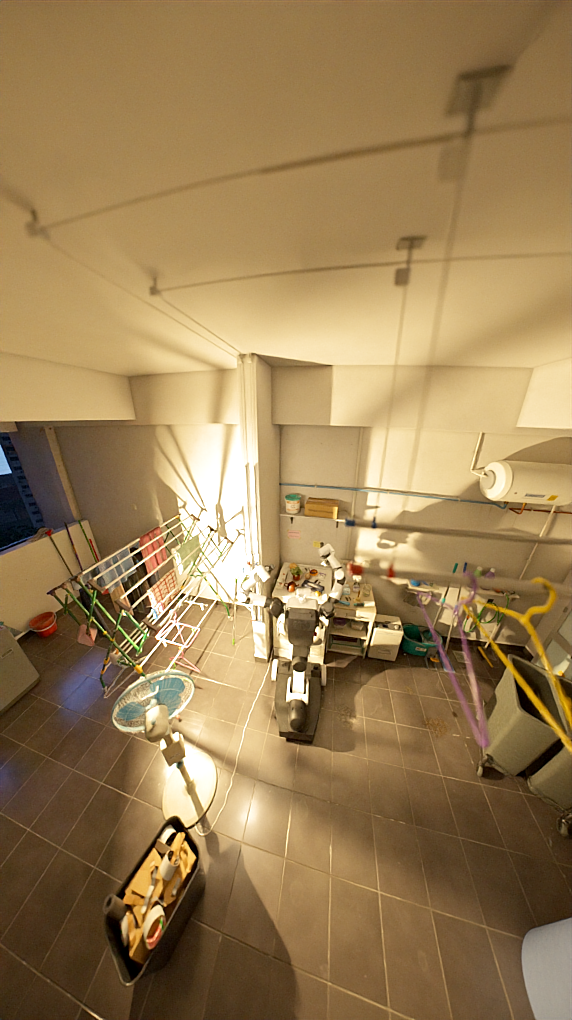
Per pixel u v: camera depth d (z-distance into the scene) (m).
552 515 1.975
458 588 2.432
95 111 0.262
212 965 0.961
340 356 1.439
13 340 1.039
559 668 1.760
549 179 0.329
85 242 0.477
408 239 0.468
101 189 0.362
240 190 0.373
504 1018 0.852
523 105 0.249
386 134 0.288
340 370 1.683
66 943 0.988
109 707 1.987
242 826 1.375
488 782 1.551
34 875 1.156
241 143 0.302
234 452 2.413
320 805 1.469
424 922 1.063
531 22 0.192
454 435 1.930
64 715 1.901
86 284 0.633
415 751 1.739
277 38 0.209
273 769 1.645
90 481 2.994
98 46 0.211
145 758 1.673
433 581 0.477
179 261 0.554
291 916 1.083
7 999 0.865
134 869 0.979
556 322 0.797
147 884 0.946
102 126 0.278
